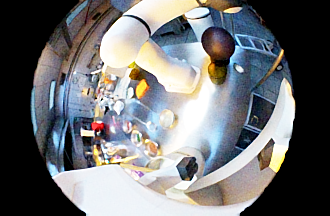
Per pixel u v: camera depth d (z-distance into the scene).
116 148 0.572
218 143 0.273
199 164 0.211
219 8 0.059
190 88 0.377
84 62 2.492
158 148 0.419
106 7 1.449
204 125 0.324
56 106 1.595
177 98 0.421
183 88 0.398
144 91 0.575
